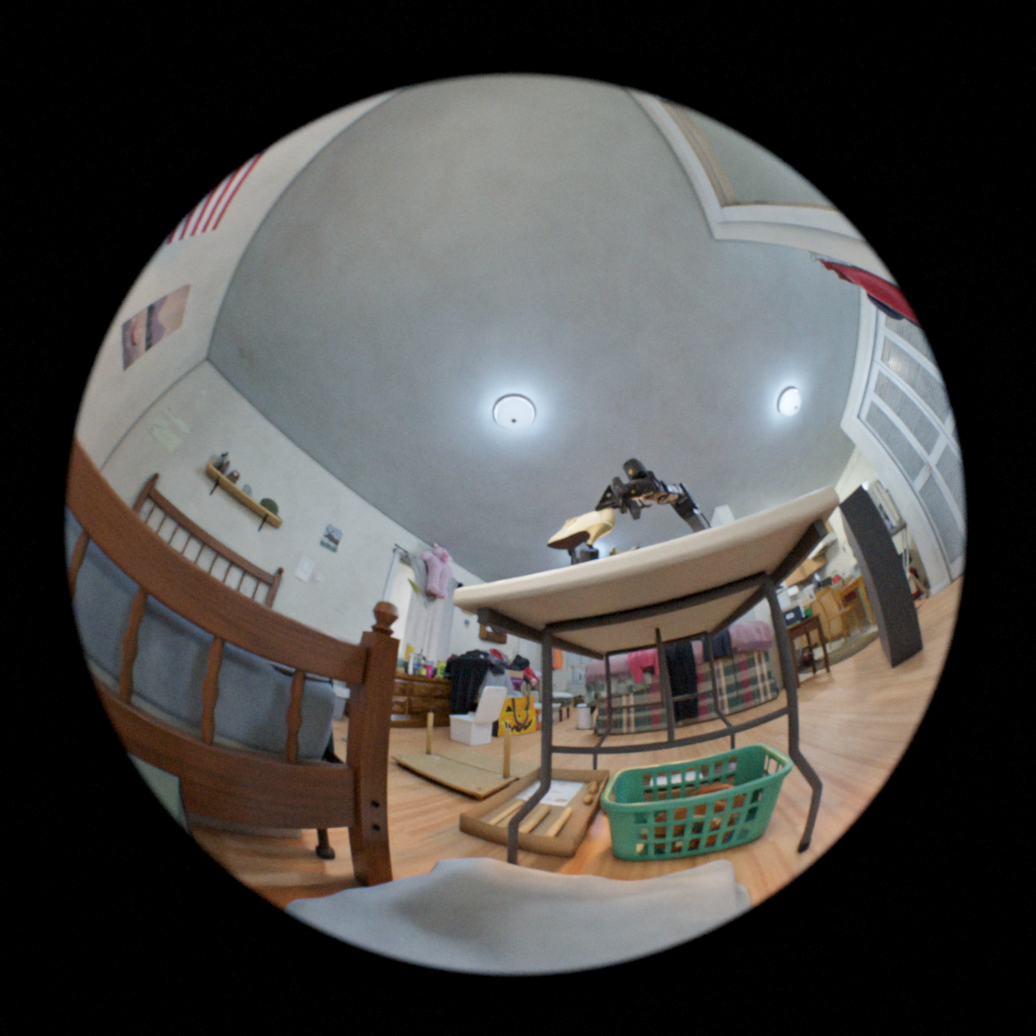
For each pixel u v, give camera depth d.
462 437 1.941
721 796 0.188
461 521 2.883
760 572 0.360
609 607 0.465
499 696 1.721
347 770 0.228
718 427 1.639
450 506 2.661
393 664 0.404
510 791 0.640
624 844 0.220
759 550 0.283
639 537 3.078
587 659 4.712
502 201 0.563
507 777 0.780
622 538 3.105
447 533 3.105
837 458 1.425
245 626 0.200
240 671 0.187
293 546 1.706
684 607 0.424
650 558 0.329
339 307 0.970
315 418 1.661
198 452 0.887
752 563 0.321
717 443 1.774
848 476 1.424
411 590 2.733
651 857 0.161
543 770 0.361
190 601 0.129
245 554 1.262
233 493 1.198
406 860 0.181
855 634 0.990
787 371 1.003
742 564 0.322
